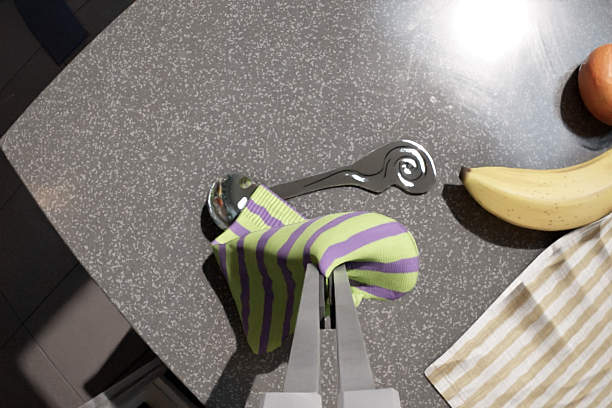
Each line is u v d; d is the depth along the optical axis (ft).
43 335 4.000
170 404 3.417
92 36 4.344
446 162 1.064
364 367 0.427
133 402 3.426
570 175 0.952
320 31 1.114
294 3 1.126
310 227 0.732
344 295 0.574
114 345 3.970
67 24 4.351
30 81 4.320
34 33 4.368
